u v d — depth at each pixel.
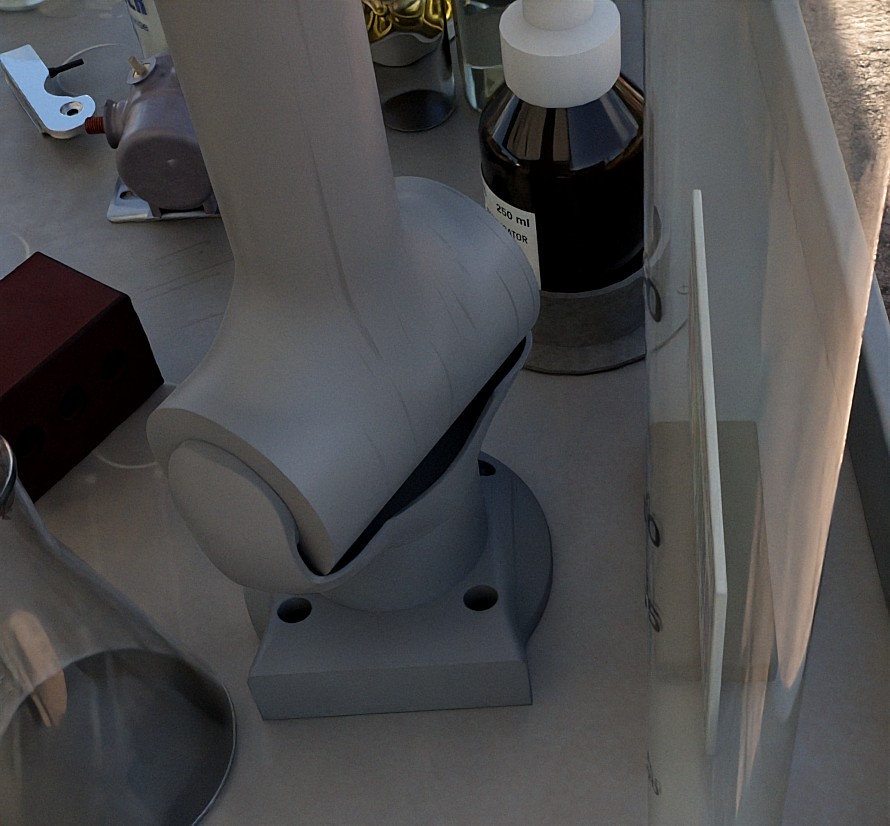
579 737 0.435
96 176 0.649
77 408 0.524
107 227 0.623
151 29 0.644
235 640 0.472
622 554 0.478
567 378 0.534
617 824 0.415
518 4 0.478
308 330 0.357
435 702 0.442
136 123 0.585
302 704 0.443
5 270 0.612
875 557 0.462
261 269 0.349
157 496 0.518
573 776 0.426
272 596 0.455
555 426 0.519
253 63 0.299
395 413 0.373
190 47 0.301
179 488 0.381
